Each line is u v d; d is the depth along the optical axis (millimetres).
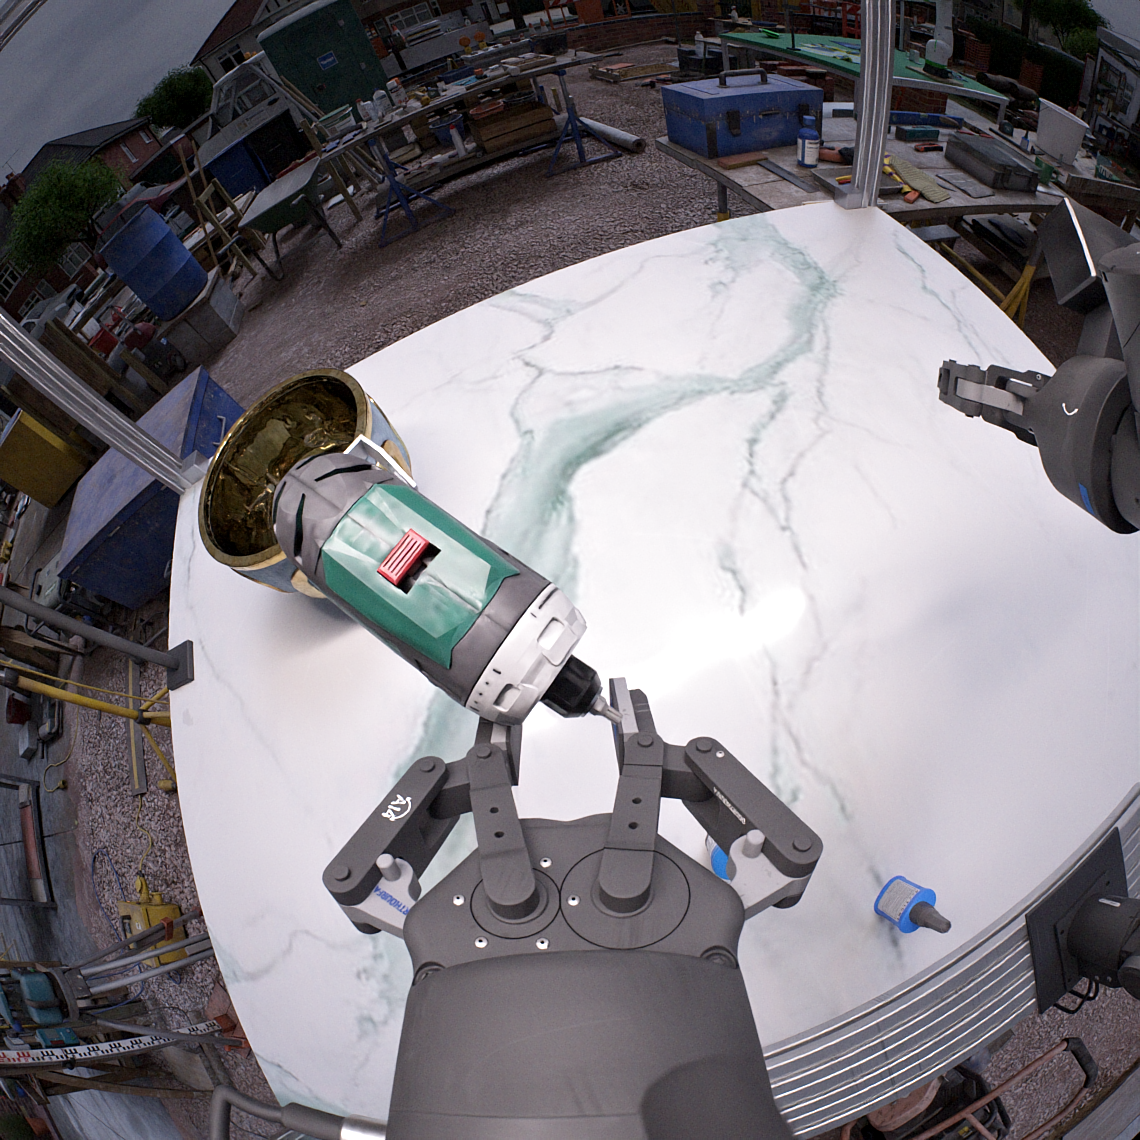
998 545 380
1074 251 97
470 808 151
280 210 2443
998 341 463
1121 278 58
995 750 314
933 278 526
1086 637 315
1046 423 142
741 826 121
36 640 1755
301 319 2538
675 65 3660
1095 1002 425
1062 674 313
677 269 618
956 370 188
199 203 2369
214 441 1580
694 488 481
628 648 436
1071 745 284
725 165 935
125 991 1103
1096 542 341
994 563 375
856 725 363
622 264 646
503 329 638
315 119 2244
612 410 540
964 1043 176
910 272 538
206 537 374
